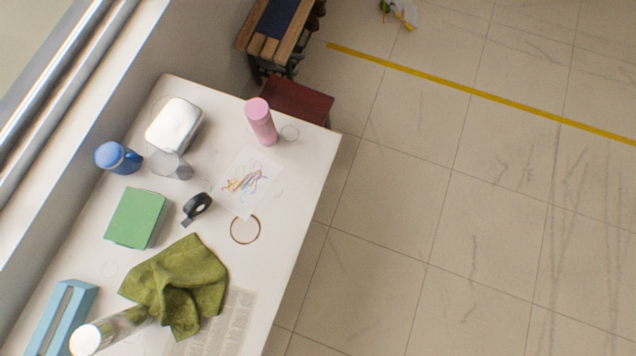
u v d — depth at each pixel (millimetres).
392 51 1804
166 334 718
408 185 1579
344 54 1795
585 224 1530
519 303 1426
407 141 1647
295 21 1340
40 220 709
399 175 1594
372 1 1903
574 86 1747
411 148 1636
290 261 765
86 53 766
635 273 1467
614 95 1733
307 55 1792
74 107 765
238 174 826
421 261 1476
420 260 1477
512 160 1621
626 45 1827
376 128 1666
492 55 1801
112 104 794
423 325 1397
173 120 808
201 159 837
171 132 798
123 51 812
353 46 1811
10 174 683
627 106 1715
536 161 1620
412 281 1450
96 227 785
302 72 1760
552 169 1609
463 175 1596
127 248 771
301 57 1582
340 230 1514
